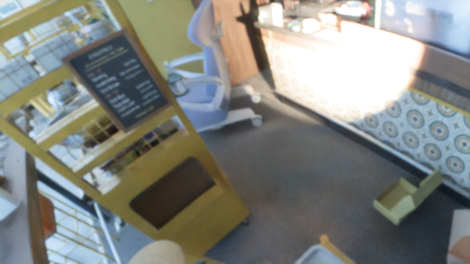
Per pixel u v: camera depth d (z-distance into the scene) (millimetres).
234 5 2334
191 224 1354
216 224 1523
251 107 2676
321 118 2400
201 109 2038
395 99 1635
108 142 812
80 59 573
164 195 1091
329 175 2084
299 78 2165
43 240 648
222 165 2176
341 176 2077
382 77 1559
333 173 2095
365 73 1637
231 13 2369
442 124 1523
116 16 588
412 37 1261
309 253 748
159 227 1145
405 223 1831
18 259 552
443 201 1937
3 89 459
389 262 1670
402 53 1304
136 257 882
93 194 827
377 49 1389
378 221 1841
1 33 390
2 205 621
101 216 1609
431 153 1768
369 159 2182
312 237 1773
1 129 493
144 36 1904
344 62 1672
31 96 521
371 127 2013
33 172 828
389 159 2148
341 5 1759
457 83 1221
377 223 1832
